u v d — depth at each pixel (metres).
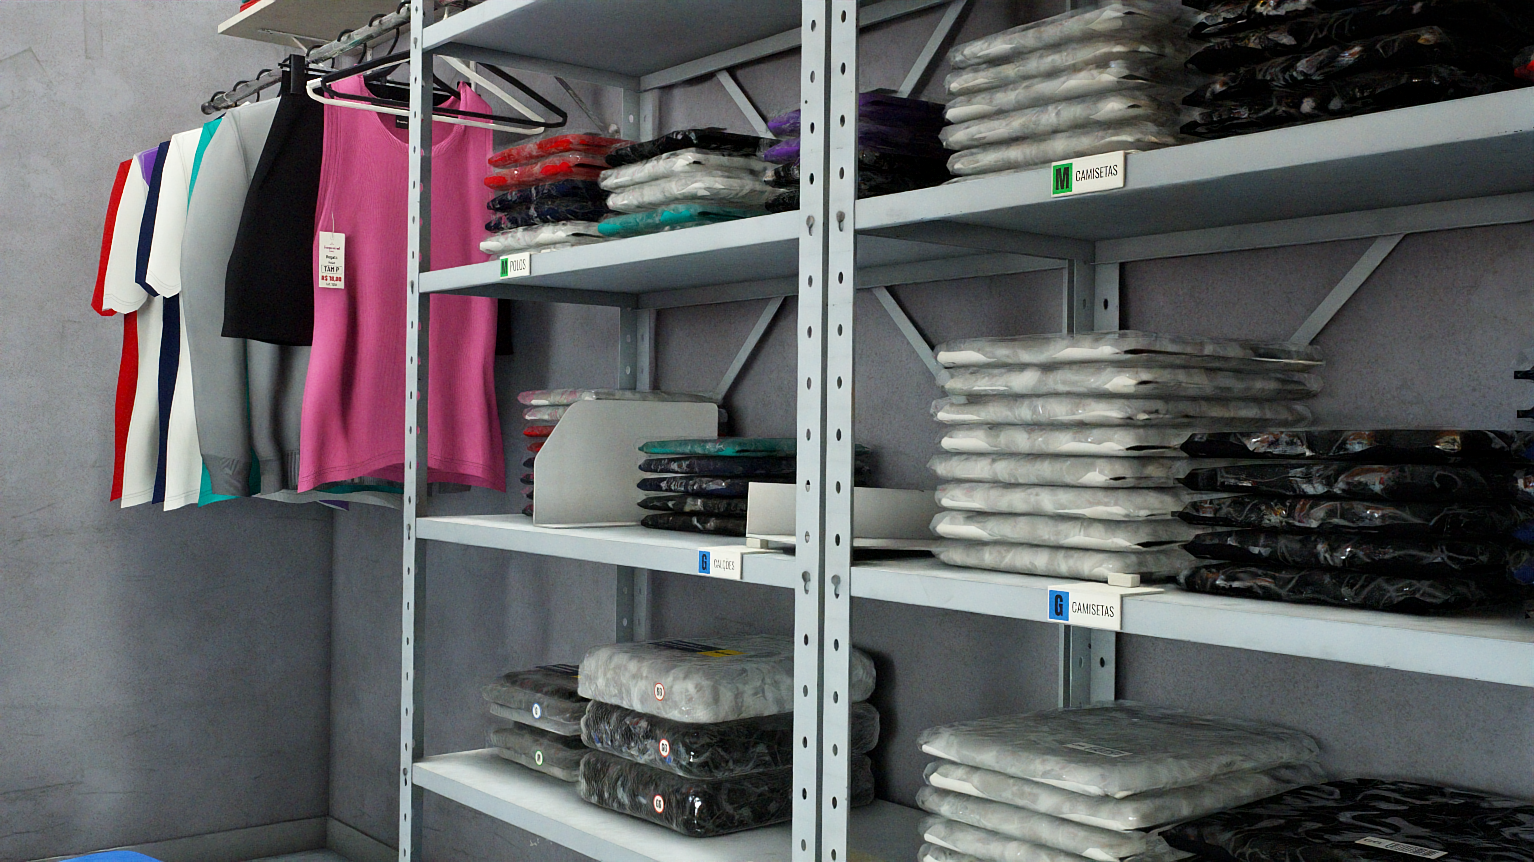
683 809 1.792
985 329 1.906
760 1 2.017
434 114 2.479
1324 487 1.149
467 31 2.084
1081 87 1.340
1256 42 1.208
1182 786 1.360
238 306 2.397
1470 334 1.426
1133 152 1.253
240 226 2.403
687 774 1.794
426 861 3.079
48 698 3.089
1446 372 1.443
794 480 1.923
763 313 2.203
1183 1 1.265
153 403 2.899
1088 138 1.343
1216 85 1.240
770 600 2.231
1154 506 1.314
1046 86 1.376
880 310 2.056
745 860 1.699
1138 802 1.329
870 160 1.632
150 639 3.215
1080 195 1.242
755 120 2.230
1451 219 1.406
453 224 2.481
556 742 2.106
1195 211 1.493
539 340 2.759
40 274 3.079
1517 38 1.167
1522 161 1.208
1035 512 1.381
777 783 1.852
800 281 1.513
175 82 3.246
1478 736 1.415
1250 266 1.611
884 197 1.423
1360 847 1.179
